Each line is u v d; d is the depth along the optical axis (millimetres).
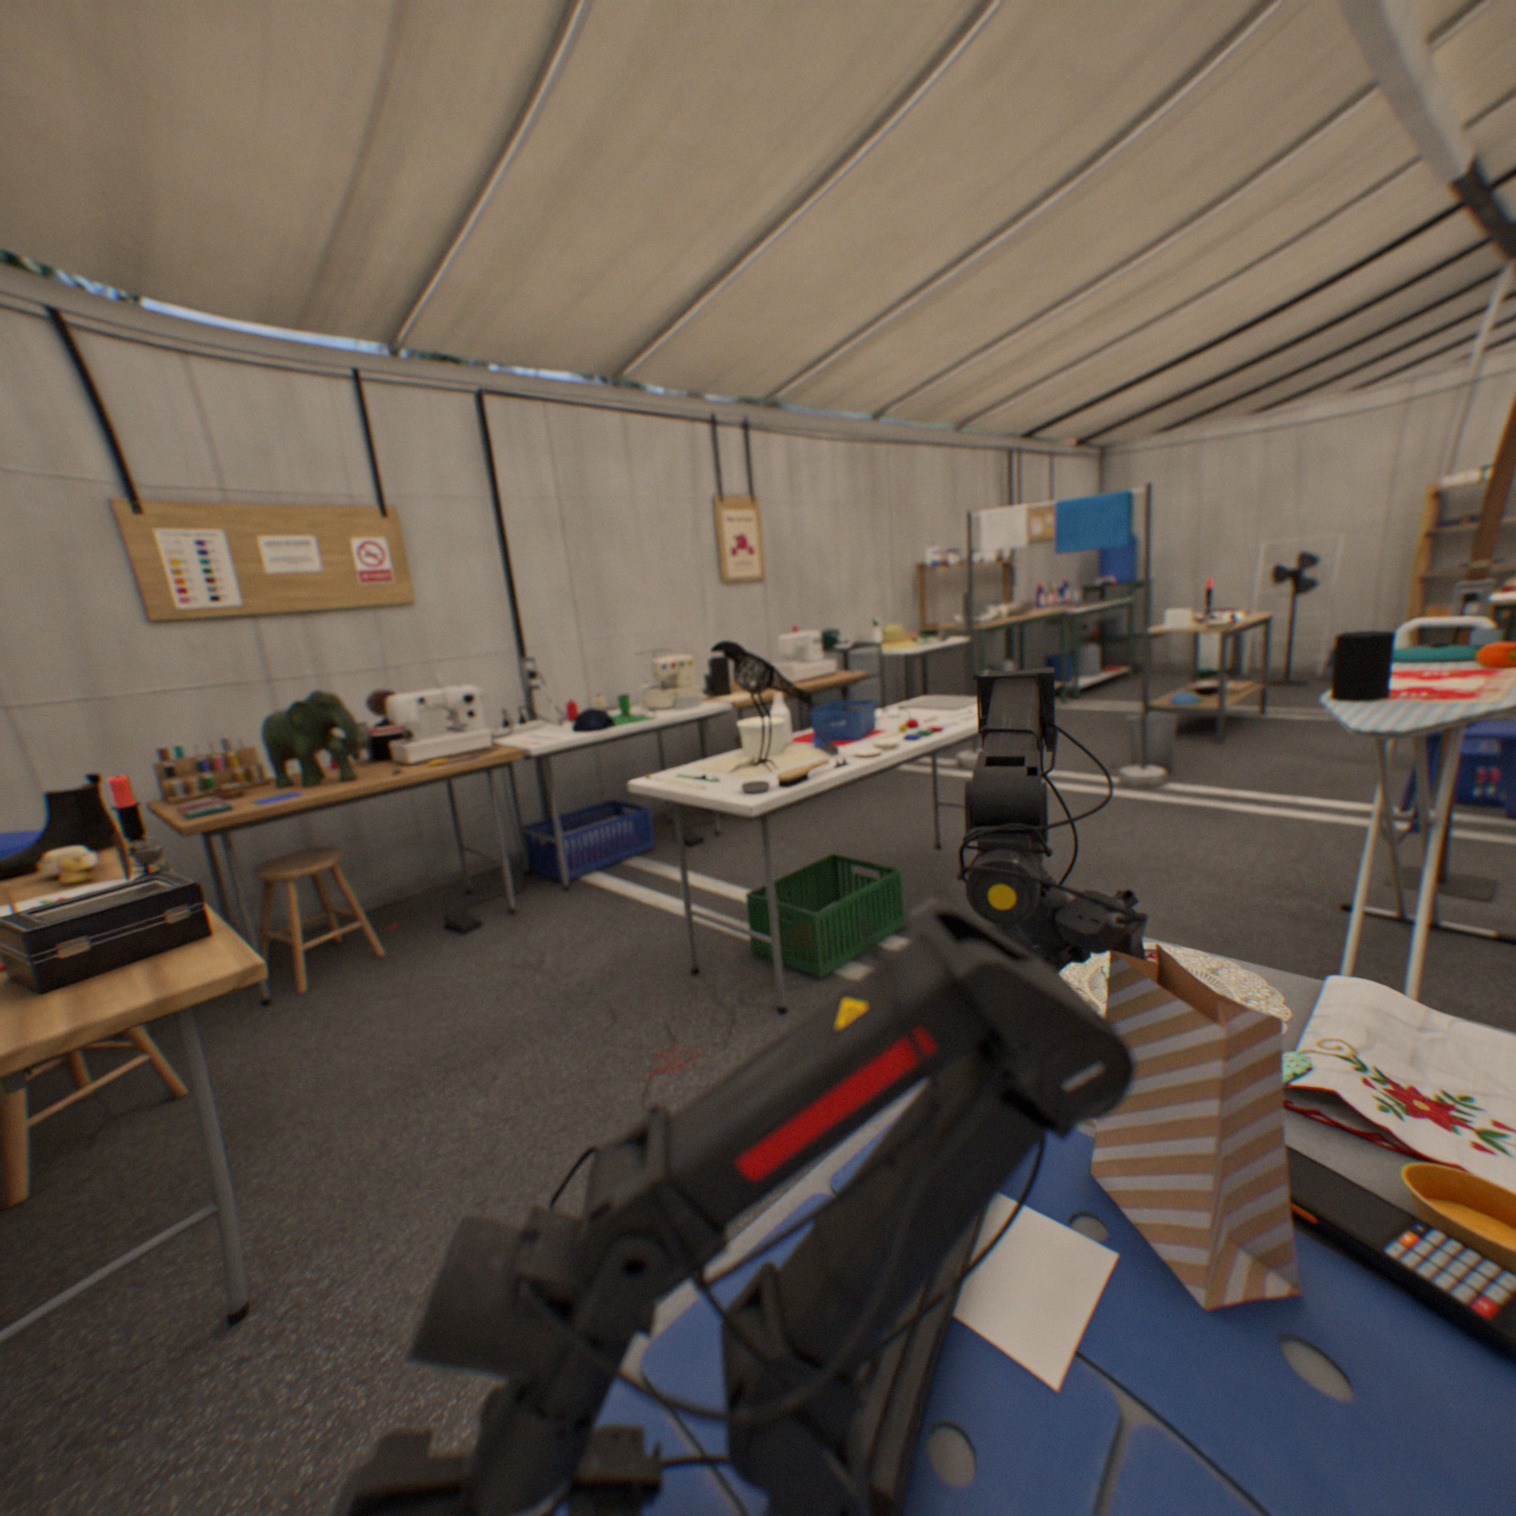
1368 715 2000
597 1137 1999
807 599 5643
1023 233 4025
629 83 2558
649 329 4004
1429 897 2217
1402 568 7293
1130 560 8413
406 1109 2188
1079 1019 401
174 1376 1567
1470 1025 983
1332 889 3022
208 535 3137
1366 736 1889
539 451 4094
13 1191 2083
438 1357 412
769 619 5391
